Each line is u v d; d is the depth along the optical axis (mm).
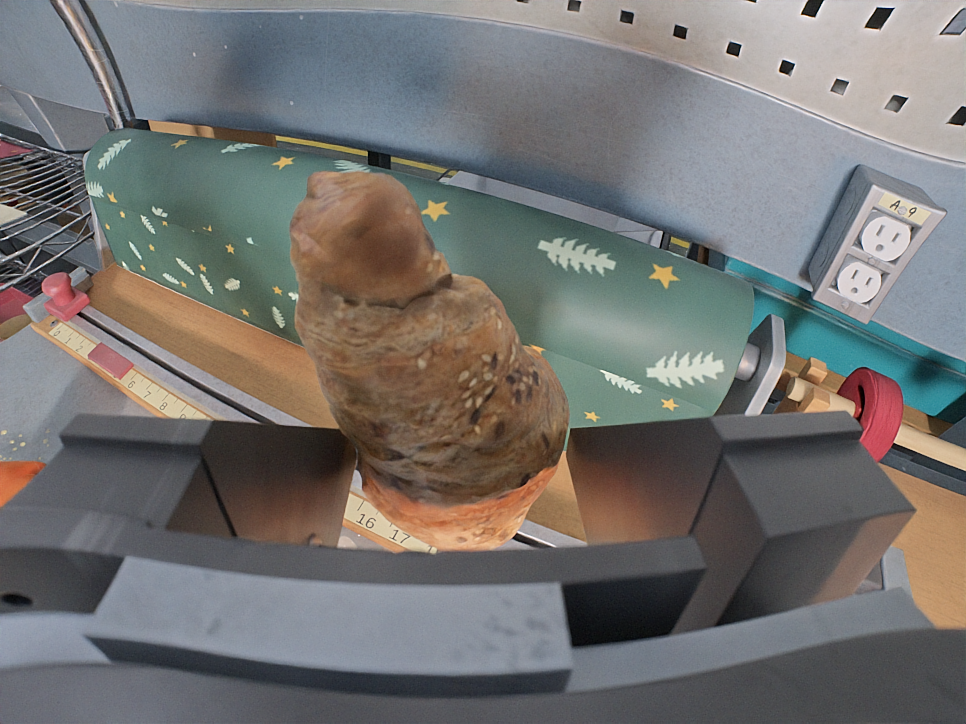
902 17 224
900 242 261
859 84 250
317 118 438
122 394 389
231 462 64
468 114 386
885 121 256
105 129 692
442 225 310
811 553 50
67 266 1511
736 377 320
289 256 349
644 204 382
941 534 345
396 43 359
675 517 72
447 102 384
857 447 59
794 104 277
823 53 247
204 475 56
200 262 399
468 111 384
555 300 295
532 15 309
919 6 220
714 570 59
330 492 118
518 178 411
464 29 334
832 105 265
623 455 99
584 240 301
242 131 723
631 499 93
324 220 83
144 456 55
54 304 403
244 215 345
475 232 306
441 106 389
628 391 308
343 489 132
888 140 262
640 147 351
